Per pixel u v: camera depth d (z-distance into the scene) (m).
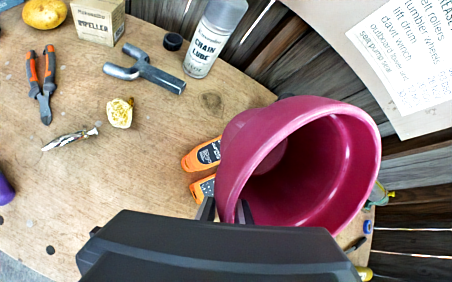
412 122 0.324
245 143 0.099
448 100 0.210
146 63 0.331
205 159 0.337
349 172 0.148
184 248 0.053
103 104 0.307
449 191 0.499
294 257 0.050
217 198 0.118
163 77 0.339
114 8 0.245
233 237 0.061
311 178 0.187
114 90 0.320
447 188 0.513
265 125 0.094
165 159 0.338
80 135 0.264
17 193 0.216
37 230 0.221
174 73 0.379
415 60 0.202
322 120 0.136
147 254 0.050
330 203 0.164
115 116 0.302
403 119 0.335
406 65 0.223
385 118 0.466
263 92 0.474
